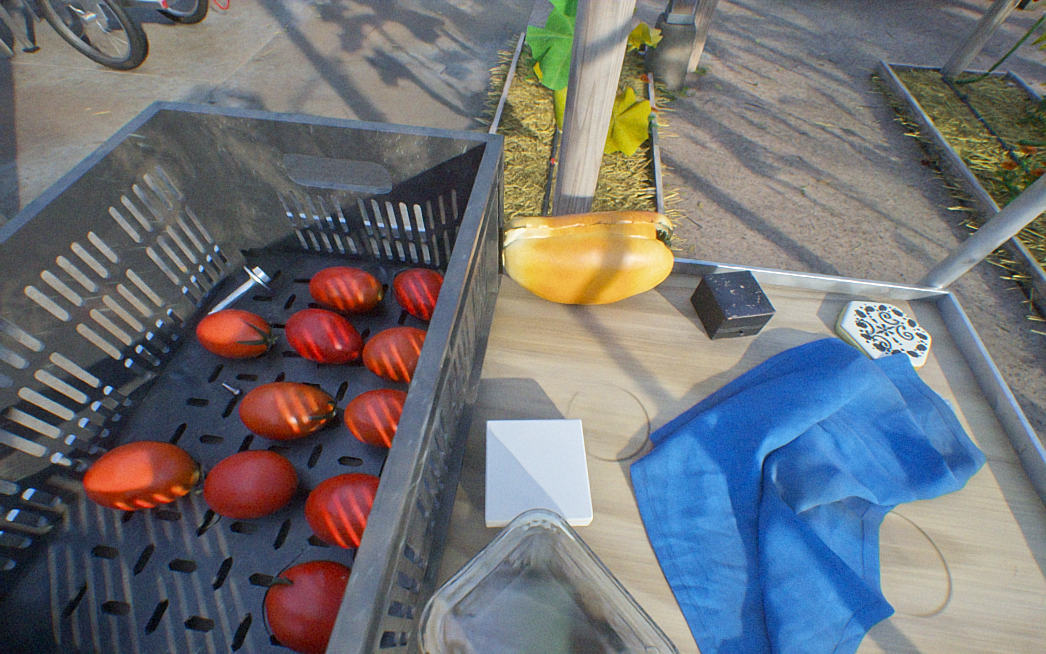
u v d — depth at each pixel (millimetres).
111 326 1189
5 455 282
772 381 401
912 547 333
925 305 473
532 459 340
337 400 395
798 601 301
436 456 288
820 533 330
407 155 359
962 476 355
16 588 295
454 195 385
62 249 299
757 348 436
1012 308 1283
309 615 252
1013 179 1464
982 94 1905
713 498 343
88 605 290
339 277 405
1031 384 1135
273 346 397
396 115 1838
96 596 293
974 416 397
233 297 428
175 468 313
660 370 419
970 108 1827
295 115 355
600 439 378
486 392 402
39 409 298
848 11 2606
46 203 287
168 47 2169
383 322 429
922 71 2073
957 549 332
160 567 303
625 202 1431
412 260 465
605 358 426
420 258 459
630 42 1179
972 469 359
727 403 387
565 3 898
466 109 1880
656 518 340
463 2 2579
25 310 282
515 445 346
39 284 288
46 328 296
